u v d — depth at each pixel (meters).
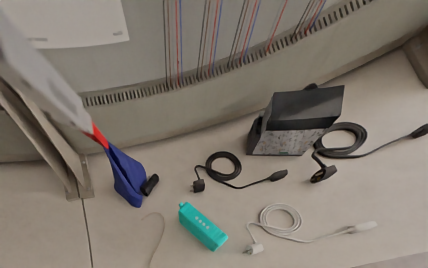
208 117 0.410
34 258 0.375
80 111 0.207
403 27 0.418
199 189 0.387
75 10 0.279
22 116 0.342
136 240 0.381
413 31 0.453
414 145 0.416
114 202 0.407
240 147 0.438
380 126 0.432
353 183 0.402
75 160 0.403
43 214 0.401
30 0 0.272
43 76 0.172
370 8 0.364
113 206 0.404
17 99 0.330
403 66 0.462
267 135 0.381
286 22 0.355
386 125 0.431
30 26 0.286
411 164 0.406
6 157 0.417
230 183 0.413
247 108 0.440
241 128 0.451
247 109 0.443
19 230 0.391
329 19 0.367
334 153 0.414
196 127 0.441
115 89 0.350
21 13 0.278
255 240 0.352
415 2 0.391
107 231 0.388
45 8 0.276
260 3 0.324
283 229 0.368
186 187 0.414
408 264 1.100
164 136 0.438
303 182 0.408
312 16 0.367
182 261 0.367
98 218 0.397
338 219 0.382
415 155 0.411
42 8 0.276
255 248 0.333
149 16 0.295
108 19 0.288
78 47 0.304
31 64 0.164
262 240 0.375
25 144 0.379
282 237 0.372
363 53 0.425
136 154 0.440
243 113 0.448
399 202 0.387
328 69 0.420
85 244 0.381
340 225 0.379
